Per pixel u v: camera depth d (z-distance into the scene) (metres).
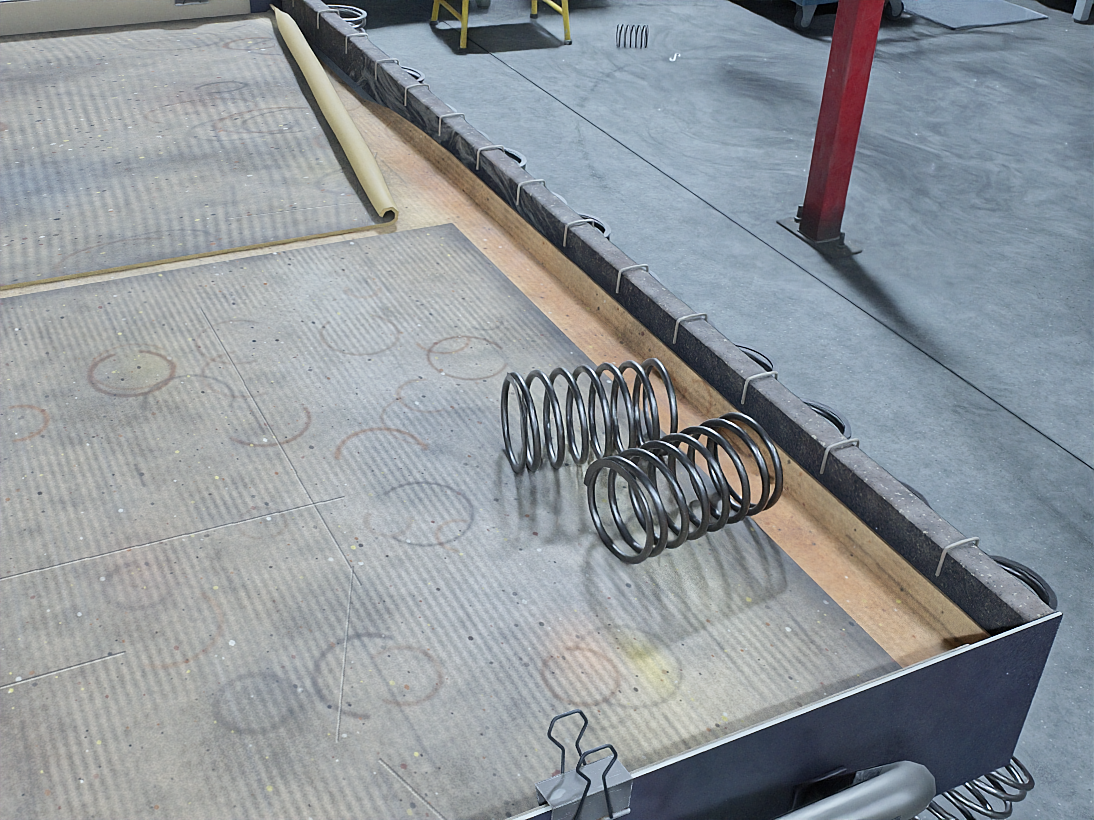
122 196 1.448
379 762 0.790
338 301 1.272
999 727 0.907
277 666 0.854
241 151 1.572
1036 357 2.877
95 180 1.480
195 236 1.374
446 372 1.172
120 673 0.841
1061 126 4.132
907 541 0.952
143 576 0.921
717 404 1.121
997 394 2.736
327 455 1.055
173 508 0.987
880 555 0.962
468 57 4.399
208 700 0.825
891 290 3.113
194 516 0.980
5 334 1.187
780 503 1.036
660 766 0.737
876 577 0.961
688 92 4.218
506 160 1.469
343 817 0.755
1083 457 2.553
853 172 3.721
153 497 0.997
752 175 3.664
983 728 0.897
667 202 3.477
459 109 3.981
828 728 0.800
